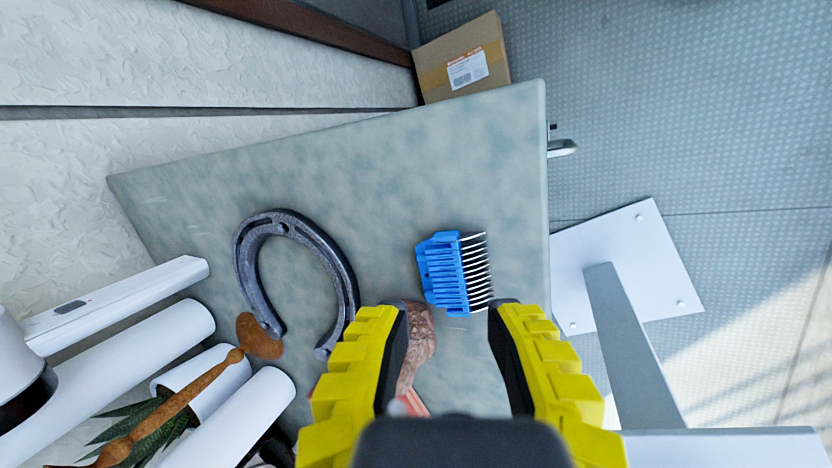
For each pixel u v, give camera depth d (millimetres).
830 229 825
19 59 248
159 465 228
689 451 410
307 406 319
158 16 335
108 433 262
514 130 139
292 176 199
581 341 1227
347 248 207
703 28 761
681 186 901
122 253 300
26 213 249
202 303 312
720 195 878
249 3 421
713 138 834
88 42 285
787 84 748
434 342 178
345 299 218
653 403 572
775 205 845
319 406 79
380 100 766
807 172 797
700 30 764
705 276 973
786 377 1008
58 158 265
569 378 80
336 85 607
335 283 212
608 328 787
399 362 111
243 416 263
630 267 1031
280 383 296
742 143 818
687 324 1052
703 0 743
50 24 264
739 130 810
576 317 1178
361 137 169
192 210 254
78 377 230
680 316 1049
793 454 362
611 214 986
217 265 274
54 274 261
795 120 767
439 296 177
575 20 839
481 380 211
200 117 370
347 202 191
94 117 291
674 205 926
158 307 325
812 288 889
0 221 237
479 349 200
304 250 224
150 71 326
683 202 915
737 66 766
